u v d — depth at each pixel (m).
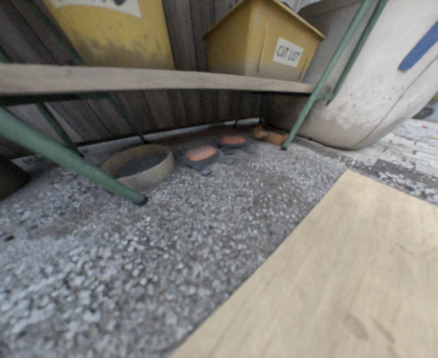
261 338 0.127
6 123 0.112
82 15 0.148
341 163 0.462
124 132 0.611
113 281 0.169
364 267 0.180
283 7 0.230
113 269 0.178
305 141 0.684
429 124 1.295
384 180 0.384
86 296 0.154
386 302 0.147
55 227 0.237
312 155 0.516
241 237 0.228
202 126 0.914
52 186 0.349
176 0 0.419
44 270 0.179
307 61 0.391
